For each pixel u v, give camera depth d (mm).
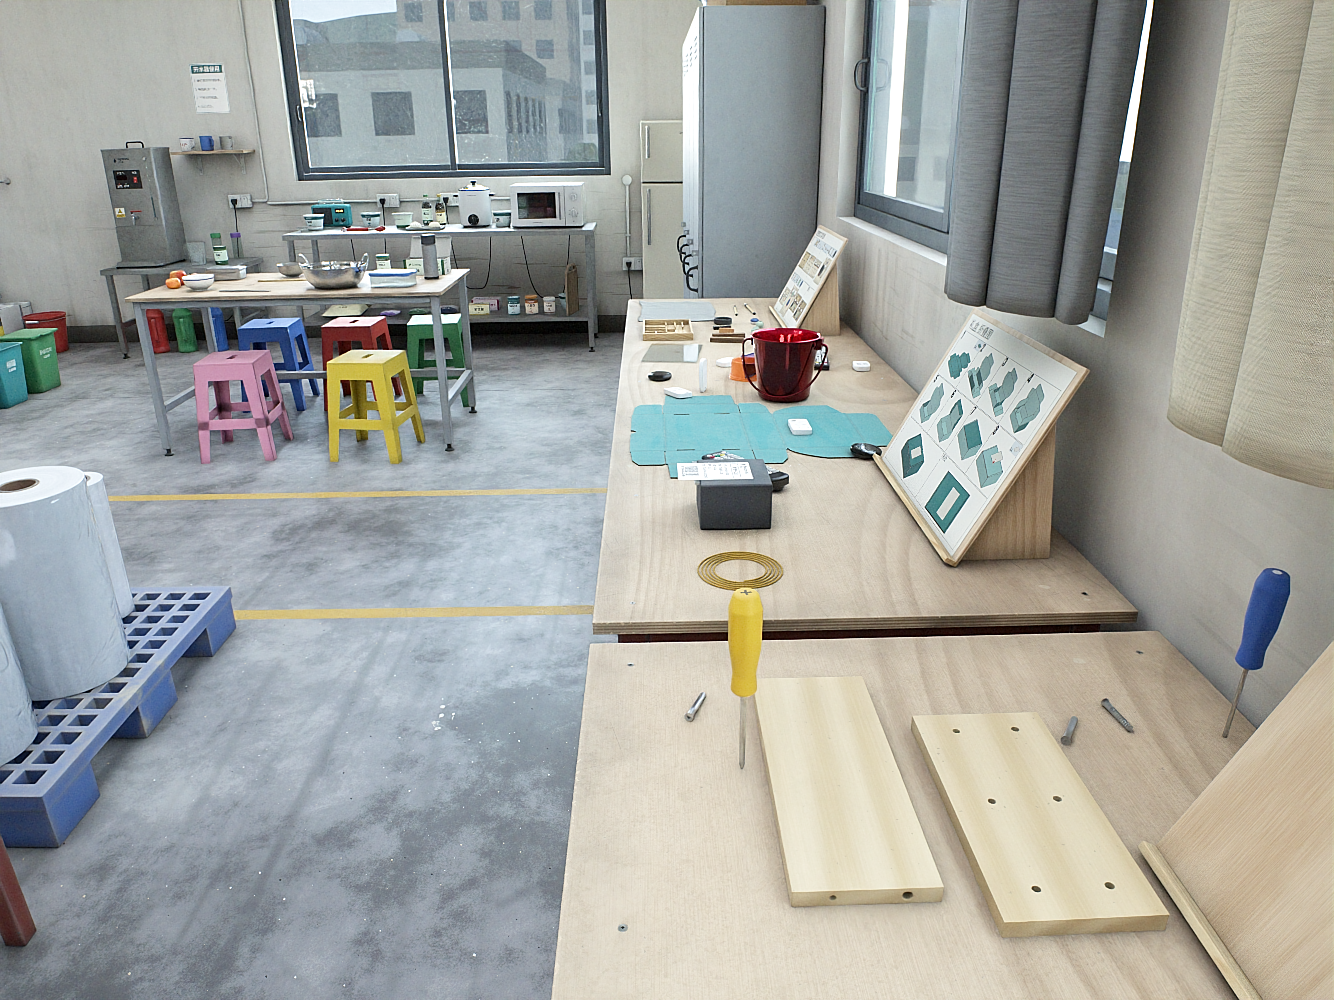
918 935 699
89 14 5913
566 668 2542
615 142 6305
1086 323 1391
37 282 6546
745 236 3517
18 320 6461
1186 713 961
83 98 6103
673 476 1636
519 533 3402
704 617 1168
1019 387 1333
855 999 647
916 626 1171
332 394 4071
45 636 2097
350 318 5003
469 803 2028
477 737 2252
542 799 2039
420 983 1588
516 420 4737
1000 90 1179
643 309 3175
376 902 1761
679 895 740
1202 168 1044
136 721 2225
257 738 2248
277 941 1671
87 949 1645
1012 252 1214
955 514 1345
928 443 1537
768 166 3424
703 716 970
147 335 4064
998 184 1221
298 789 2070
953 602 1198
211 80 6086
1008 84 1170
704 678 1037
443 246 4548
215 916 1724
